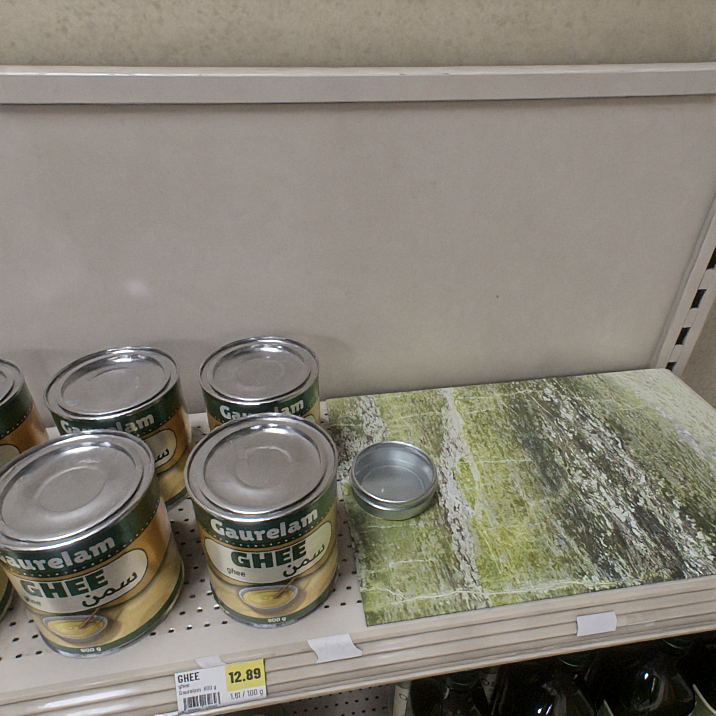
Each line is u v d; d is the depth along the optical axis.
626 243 0.577
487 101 0.472
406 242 0.533
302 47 0.480
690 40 0.532
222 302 0.536
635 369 0.684
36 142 0.433
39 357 0.537
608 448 0.551
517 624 0.404
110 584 0.342
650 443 0.558
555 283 0.590
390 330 0.589
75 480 0.357
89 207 0.466
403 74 0.447
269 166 0.472
